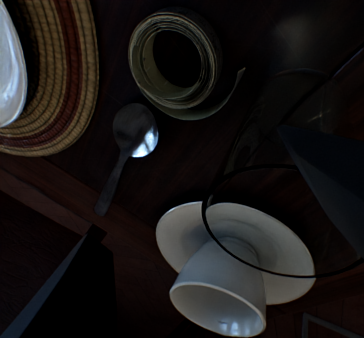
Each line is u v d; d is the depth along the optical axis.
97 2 0.187
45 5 0.196
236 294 0.224
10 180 1.911
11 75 0.226
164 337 2.854
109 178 0.286
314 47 0.162
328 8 0.149
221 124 0.213
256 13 0.161
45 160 0.317
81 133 0.265
